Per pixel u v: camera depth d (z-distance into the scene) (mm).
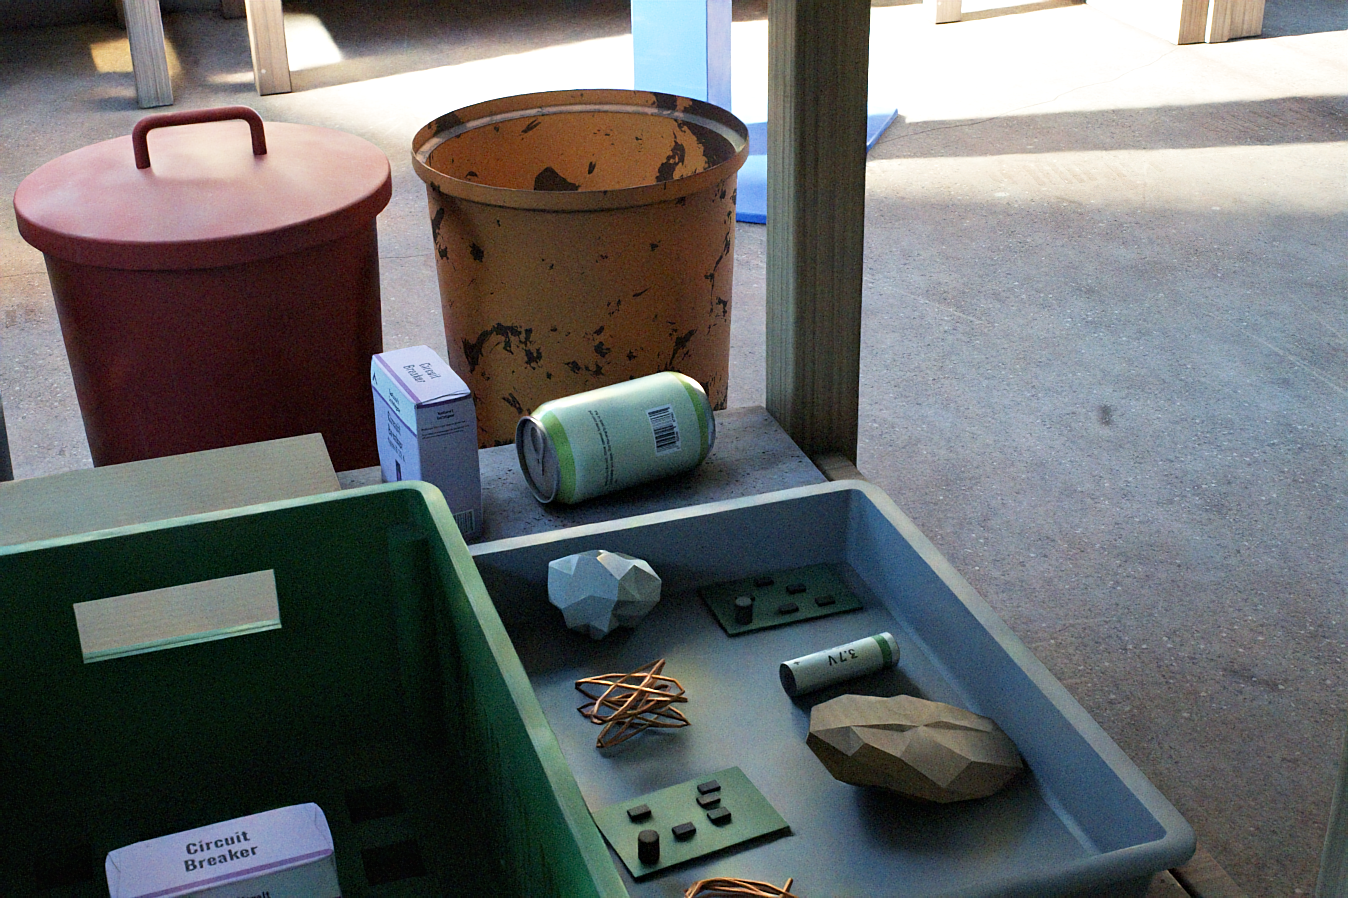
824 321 1203
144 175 1255
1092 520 1524
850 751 865
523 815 718
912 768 857
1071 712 866
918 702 906
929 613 988
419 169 1319
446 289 1363
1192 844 780
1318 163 2317
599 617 990
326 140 1338
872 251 2081
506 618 1024
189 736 877
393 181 2333
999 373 1784
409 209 2239
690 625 1017
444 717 896
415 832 849
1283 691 1301
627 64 2798
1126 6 2944
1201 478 1584
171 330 1217
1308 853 1146
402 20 3067
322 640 876
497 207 1278
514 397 1352
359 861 832
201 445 1261
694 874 832
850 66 1129
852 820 864
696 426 1145
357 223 1241
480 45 2915
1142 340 1846
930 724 888
